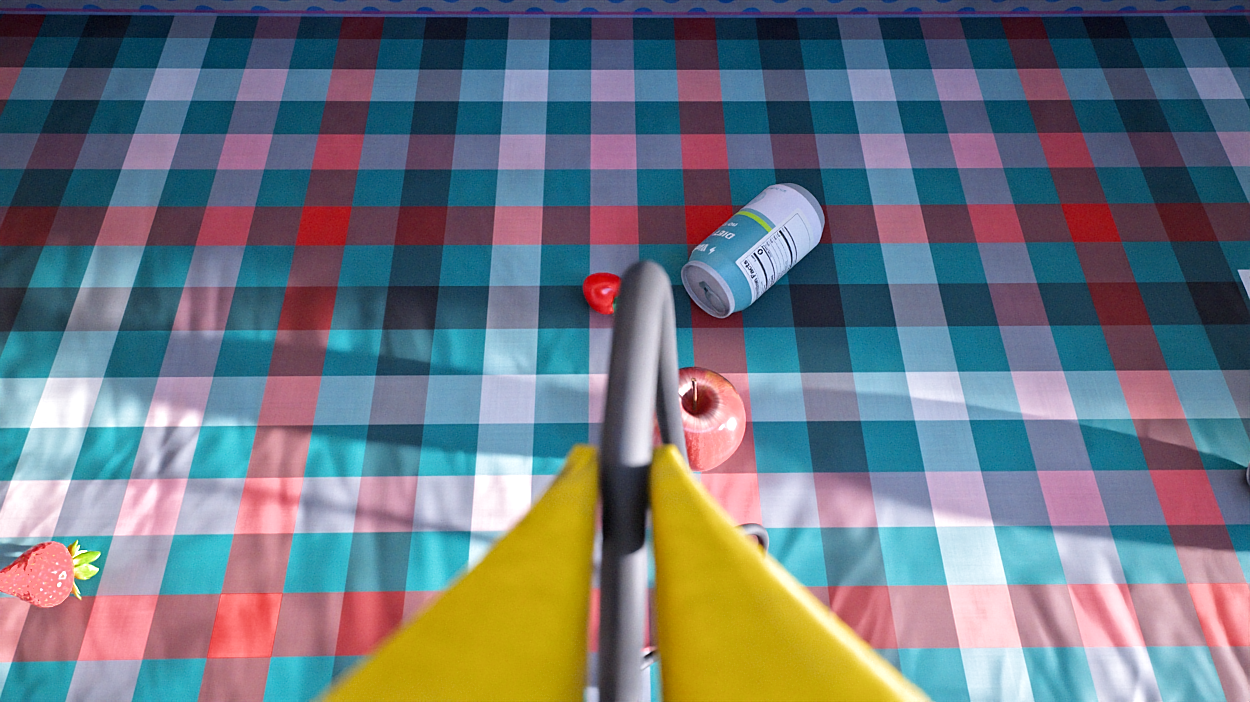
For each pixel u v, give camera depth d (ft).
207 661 1.886
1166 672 1.904
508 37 2.850
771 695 0.197
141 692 1.854
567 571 0.267
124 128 2.631
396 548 2.013
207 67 2.762
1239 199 2.555
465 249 2.431
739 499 2.082
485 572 0.264
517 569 0.267
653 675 1.884
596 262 2.416
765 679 0.204
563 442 2.148
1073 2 2.900
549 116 2.682
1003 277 2.409
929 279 2.403
